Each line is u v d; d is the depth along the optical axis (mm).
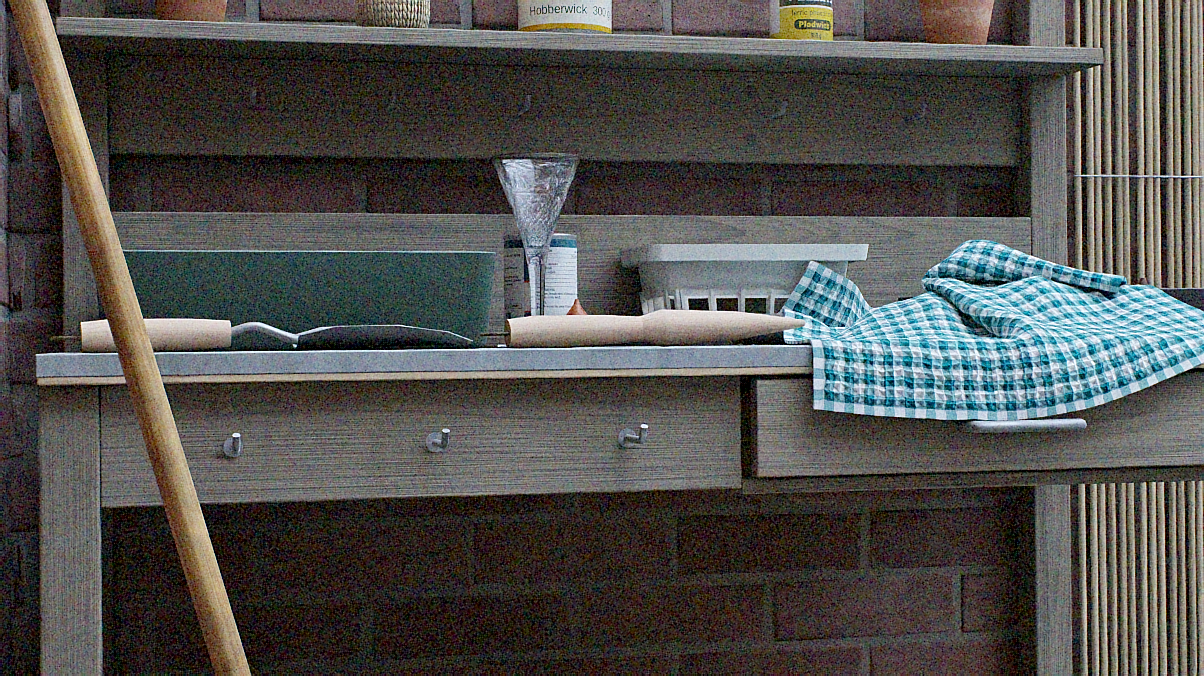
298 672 1955
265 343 1579
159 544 1920
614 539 2034
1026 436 1611
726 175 2069
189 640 1928
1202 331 1666
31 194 1892
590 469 1536
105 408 1444
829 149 2060
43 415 1429
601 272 1977
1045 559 2098
